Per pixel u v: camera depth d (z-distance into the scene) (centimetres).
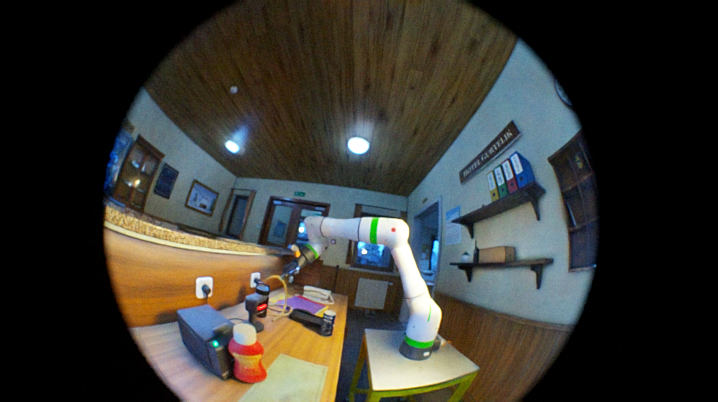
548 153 24.6
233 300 52.7
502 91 45.5
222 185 308.6
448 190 160.2
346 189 341.6
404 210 327.1
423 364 34.6
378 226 61.6
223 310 43.2
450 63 56.7
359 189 341.1
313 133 184.5
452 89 81.4
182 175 171.6
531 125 31.8
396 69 81.7
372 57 74.2
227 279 50.2
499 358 30.3
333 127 170.2
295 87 110.4
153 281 12.6
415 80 87.5
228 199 335.2
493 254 64.5
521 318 32.0
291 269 68.9
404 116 133.9
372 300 268.3
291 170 298.7
